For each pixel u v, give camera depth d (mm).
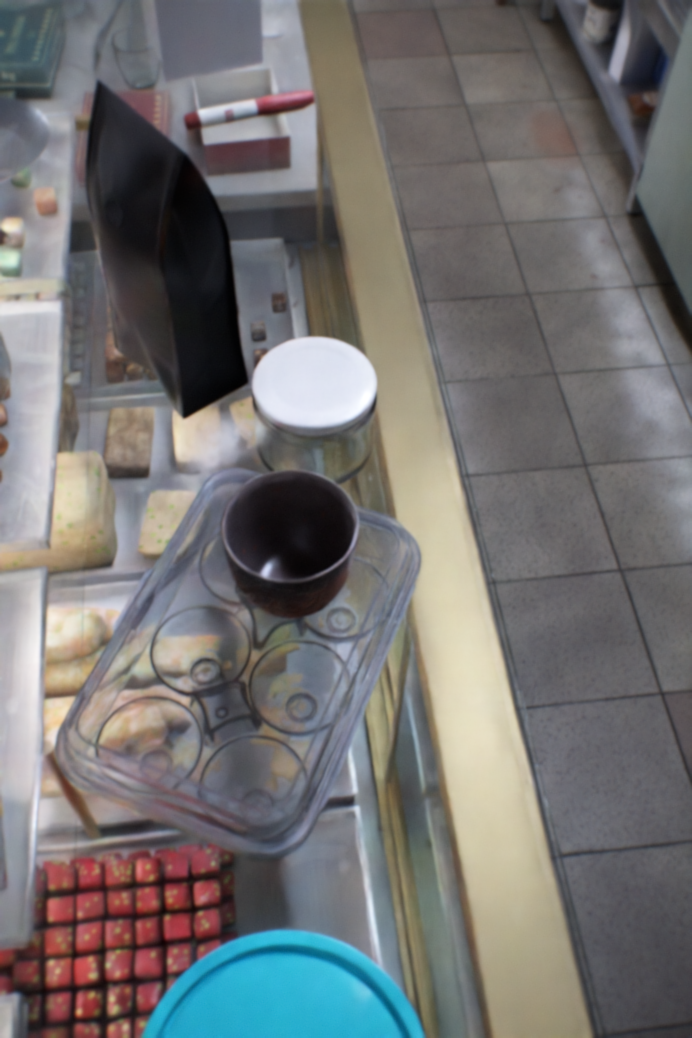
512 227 2919
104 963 969
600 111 3265
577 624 2157
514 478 2385
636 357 2622
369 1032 446
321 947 465
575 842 1886
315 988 456
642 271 2817
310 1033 445
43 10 1754
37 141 982
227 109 1010
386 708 1161
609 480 2385
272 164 1591
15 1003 730
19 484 1024
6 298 1425
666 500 2353
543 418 2495
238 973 459
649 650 2123
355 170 1044
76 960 961
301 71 1763
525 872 604
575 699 2056
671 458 2434
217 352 775
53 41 1708
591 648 2124
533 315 2708
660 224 2702
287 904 1040
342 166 1047
